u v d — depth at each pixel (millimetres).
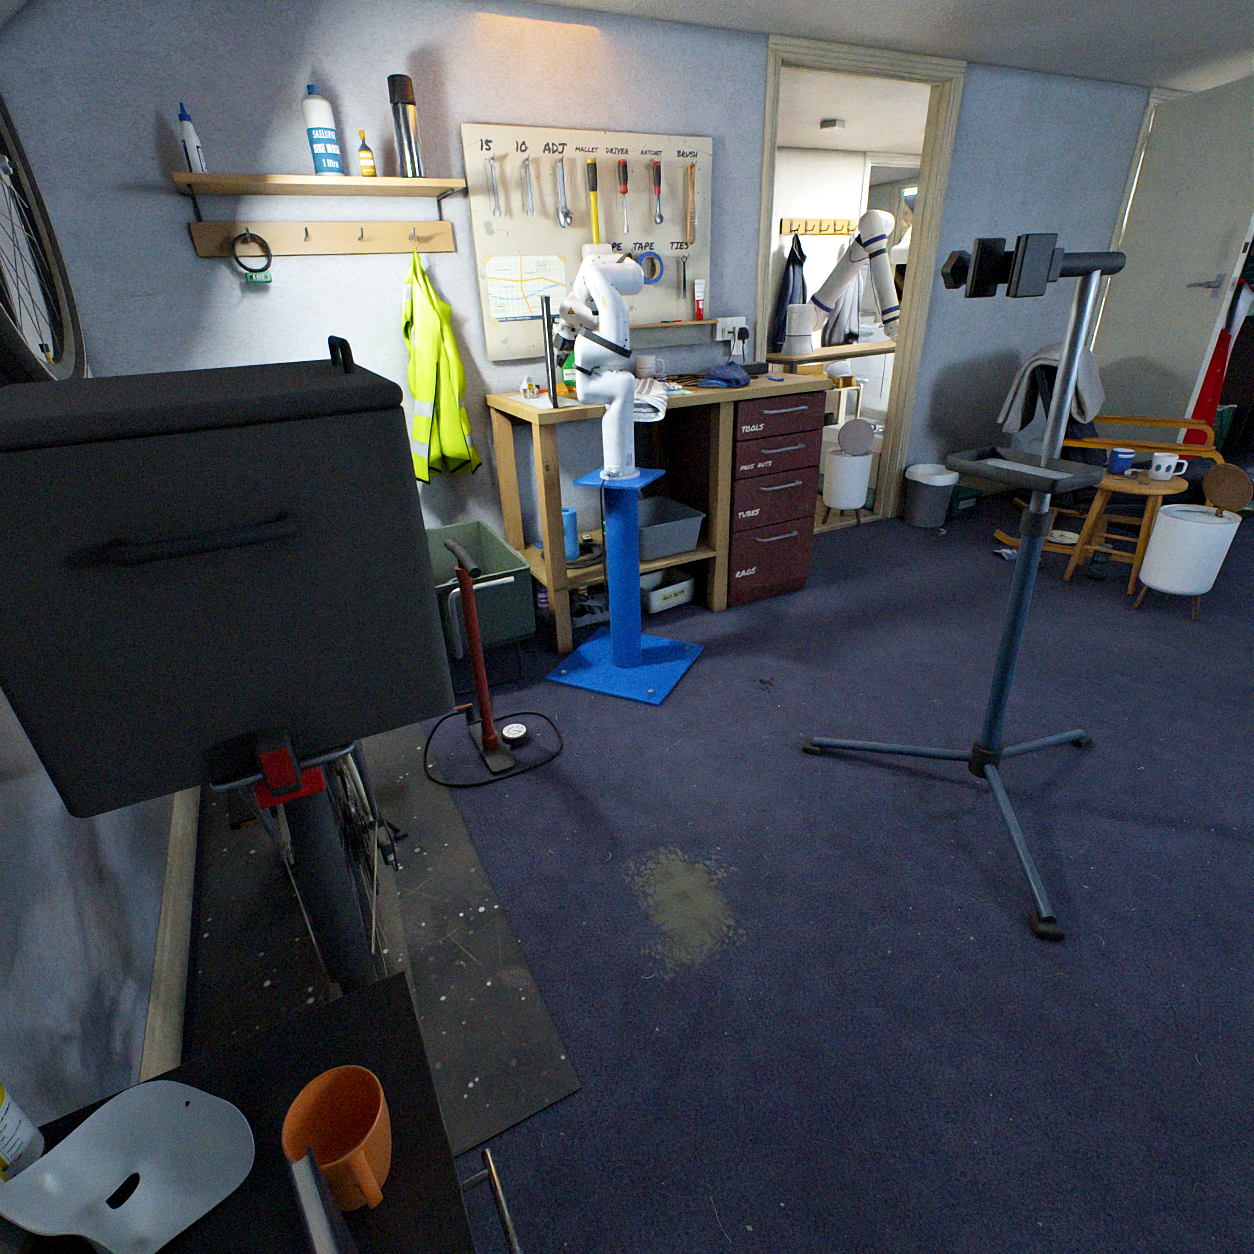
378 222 2144
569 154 2304
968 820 1671
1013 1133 1061
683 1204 996
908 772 1843
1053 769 1828
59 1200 571
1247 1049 1160
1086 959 1322
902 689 2213
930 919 1419
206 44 1823
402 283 2259
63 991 907
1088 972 1297
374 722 776
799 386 2497
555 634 2495
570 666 2412
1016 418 3172
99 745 652
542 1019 1255
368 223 2133
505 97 2181
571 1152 1062
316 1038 734
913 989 1281
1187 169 3339
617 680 2313
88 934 1021
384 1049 720
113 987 1057
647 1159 1049
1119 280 3783
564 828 1706
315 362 901
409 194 2121
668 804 1770
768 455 2573
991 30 2524
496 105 2178
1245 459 4636
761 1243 952
